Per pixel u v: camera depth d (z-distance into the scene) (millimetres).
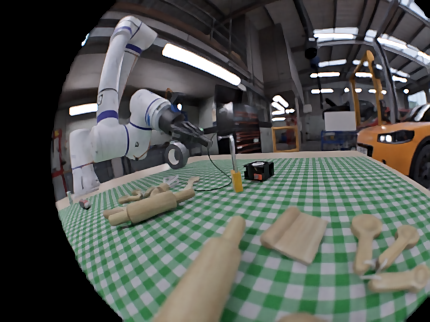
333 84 10446
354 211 151
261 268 92
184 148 579
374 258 67
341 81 10053
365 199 172
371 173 275
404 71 4449
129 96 1903
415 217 80
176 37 1122
